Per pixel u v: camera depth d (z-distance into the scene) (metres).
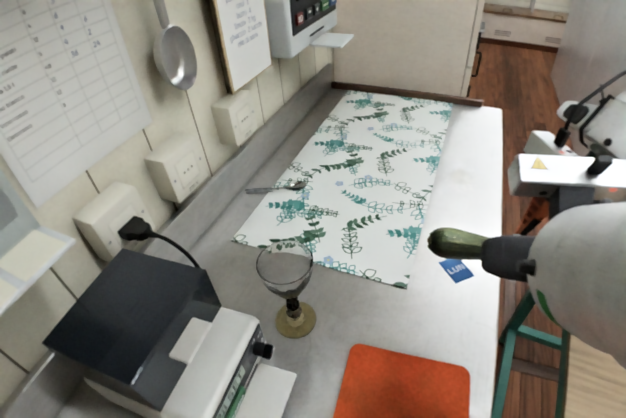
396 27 1.024
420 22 0.990
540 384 1.270
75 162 0.414
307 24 0.774
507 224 1.915
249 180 0.798
